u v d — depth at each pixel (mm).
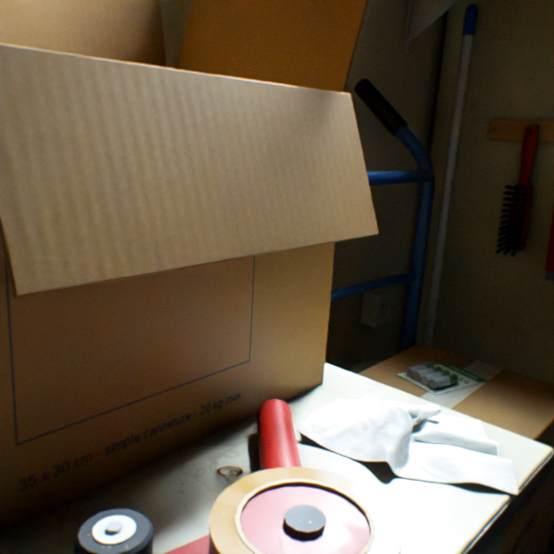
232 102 439
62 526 393
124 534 306
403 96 1341
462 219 1438
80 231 336
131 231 360
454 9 1374
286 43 615
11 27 587
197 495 432
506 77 1319
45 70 334
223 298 491
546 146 1285
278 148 470
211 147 417
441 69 1416
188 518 406
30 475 391
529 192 1302
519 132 1307
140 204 367
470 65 1368
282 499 348
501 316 1410
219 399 514
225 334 502
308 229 483
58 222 327
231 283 495
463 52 1267
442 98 1425
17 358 366
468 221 1429
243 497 344
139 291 425
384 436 482
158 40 716
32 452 388
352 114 553
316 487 362
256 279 517
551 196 1294
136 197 366
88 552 294
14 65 321
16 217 310
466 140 1401
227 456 485
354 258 1333
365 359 1469
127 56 685
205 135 415
